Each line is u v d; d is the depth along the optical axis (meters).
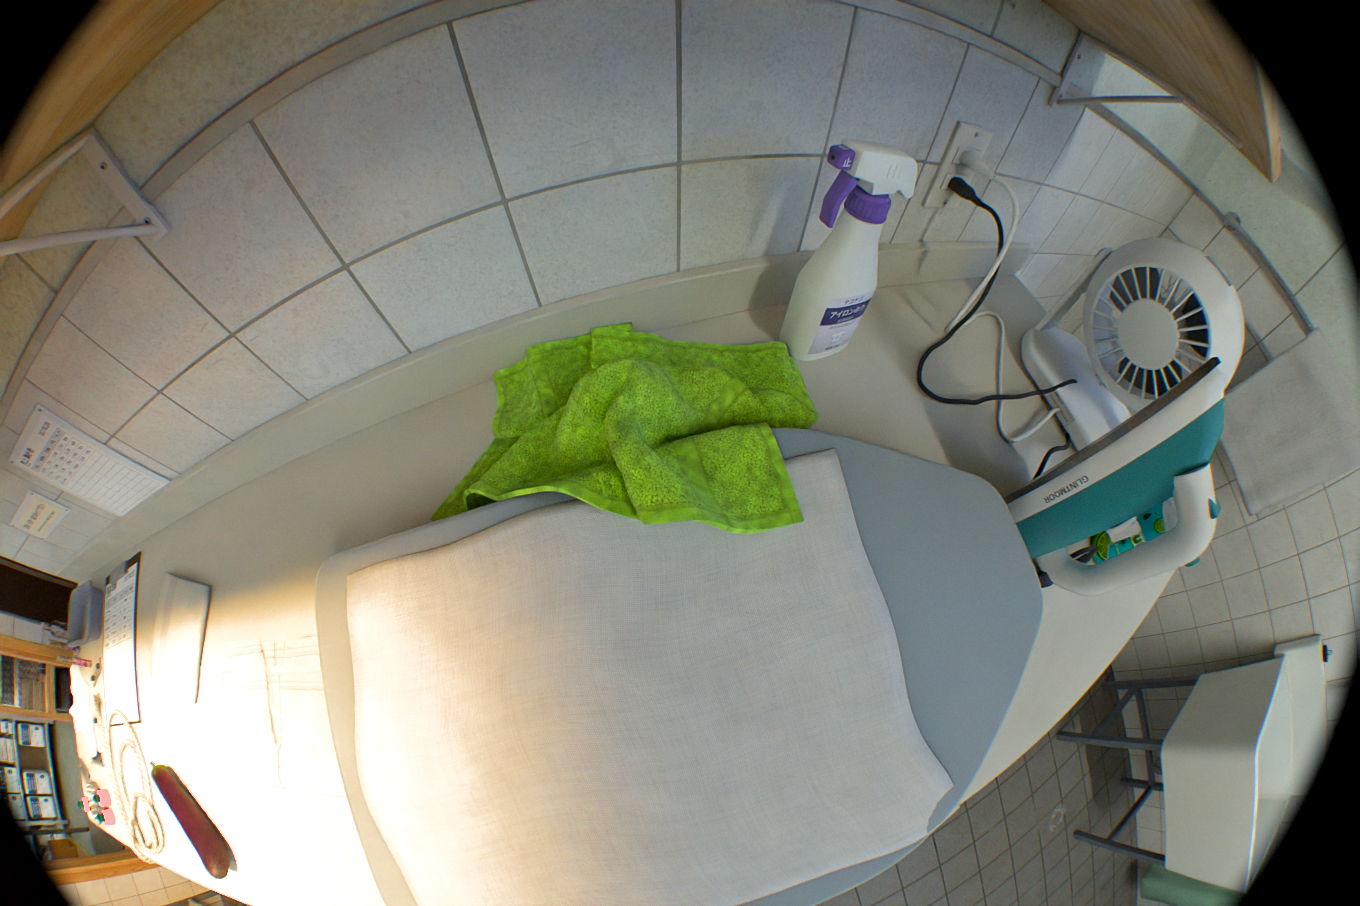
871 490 0.274
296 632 0.309
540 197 0.271
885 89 0.225
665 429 0.308
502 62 0.166
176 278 0.162
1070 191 0.341
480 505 0.330
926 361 0.417
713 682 0.226
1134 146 0.229
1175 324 0.178
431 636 0.241
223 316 0.217
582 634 0.242
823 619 0.238
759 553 0.259
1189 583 0.550
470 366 0.392
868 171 0.218
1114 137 0.226
